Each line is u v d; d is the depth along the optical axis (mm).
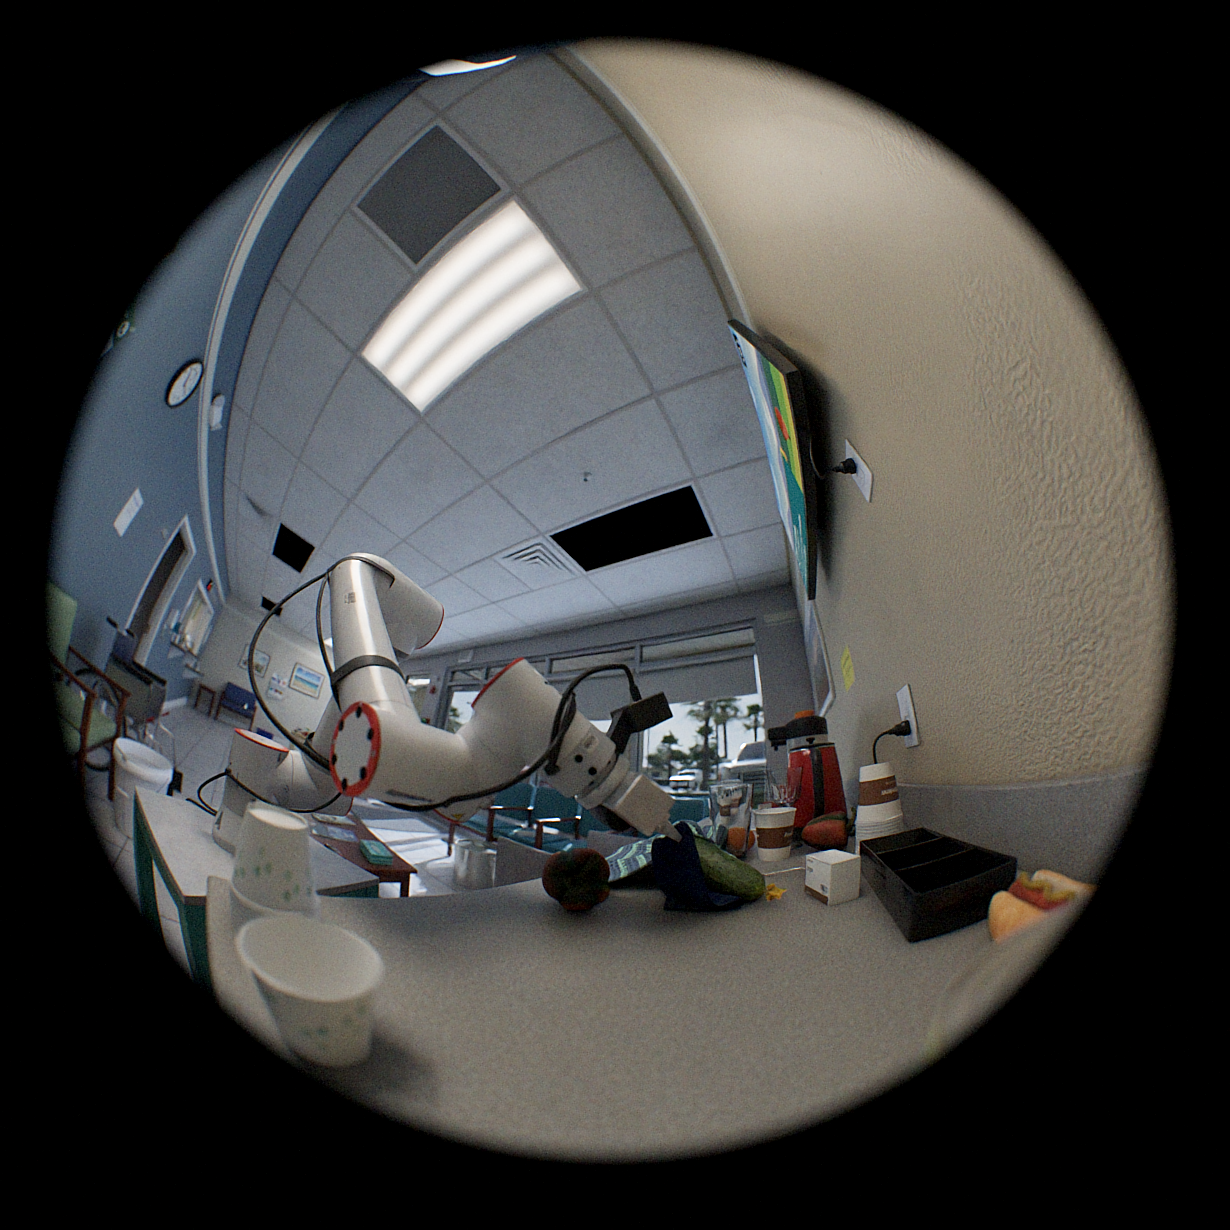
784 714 2238
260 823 79
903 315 167
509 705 283
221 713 3280
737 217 352
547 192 565
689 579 2811
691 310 1025
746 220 332
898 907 114
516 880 968
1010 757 139
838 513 756
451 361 1247
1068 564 75
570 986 110
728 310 994
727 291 848
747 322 845
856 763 892
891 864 196
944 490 245
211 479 1345
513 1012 76
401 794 193
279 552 2709
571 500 2111
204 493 1329
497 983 101
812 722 854
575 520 2271
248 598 4106
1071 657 74
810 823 427
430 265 783
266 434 1359
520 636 4157
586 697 3291
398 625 503
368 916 126
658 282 928
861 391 364
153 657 1076
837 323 317
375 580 444
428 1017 52
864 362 308
